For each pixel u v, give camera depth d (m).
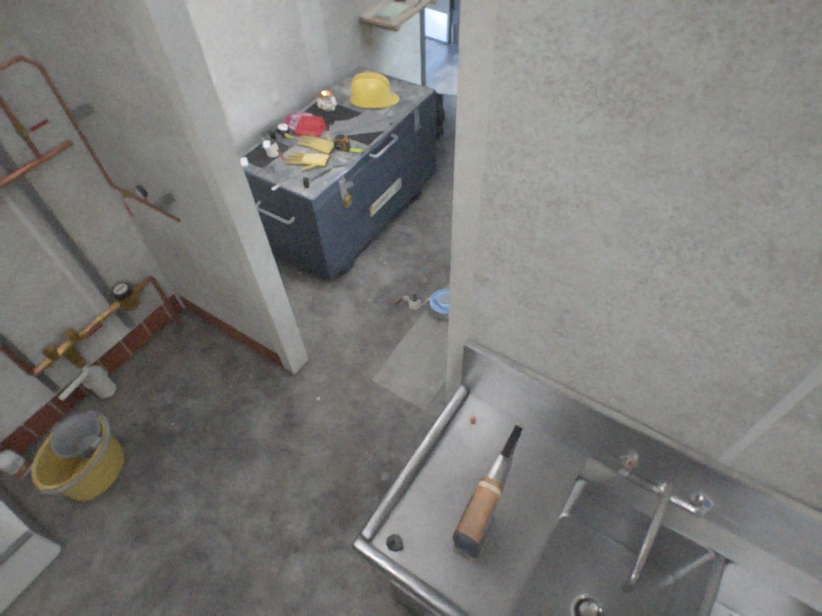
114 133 2.095
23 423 2.667
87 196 2.446
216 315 2.996
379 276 3.346
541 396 1.577
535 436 1.714
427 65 4.903
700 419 1.301
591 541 1.780
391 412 2.764
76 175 2.363
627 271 1.114
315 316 3.177
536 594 1.692
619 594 1.680
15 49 1.974
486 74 0.988
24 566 2.268
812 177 0.794
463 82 1.028
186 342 3.107
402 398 2.810
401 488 1.598
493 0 0.886
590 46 0.845
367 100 3.172
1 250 2.232
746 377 1.128
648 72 0.823
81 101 2.065
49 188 2.289
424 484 1.637
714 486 1.398
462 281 1.471
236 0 2.667
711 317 1.073
